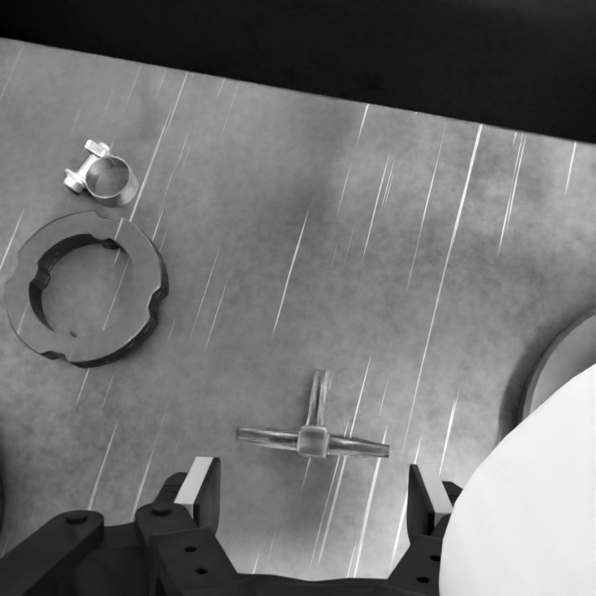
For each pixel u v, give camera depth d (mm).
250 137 316
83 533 156
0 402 292
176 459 278
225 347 290
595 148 299
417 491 194
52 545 150
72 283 304
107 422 285
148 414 285
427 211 298
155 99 327
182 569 132
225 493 273
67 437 285
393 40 489
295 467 273
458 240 293
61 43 609
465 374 277
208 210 308
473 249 292
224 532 269
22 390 293
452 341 281
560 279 284
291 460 274
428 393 277
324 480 271
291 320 290
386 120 312
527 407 259
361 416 276
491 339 280
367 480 269
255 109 320
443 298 287
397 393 278
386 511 265
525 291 284
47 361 295
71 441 284
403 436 273
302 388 282
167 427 282
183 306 296
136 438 282
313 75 555
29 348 298
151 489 276
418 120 311
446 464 268
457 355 280
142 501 275
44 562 143
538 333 279
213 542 143
